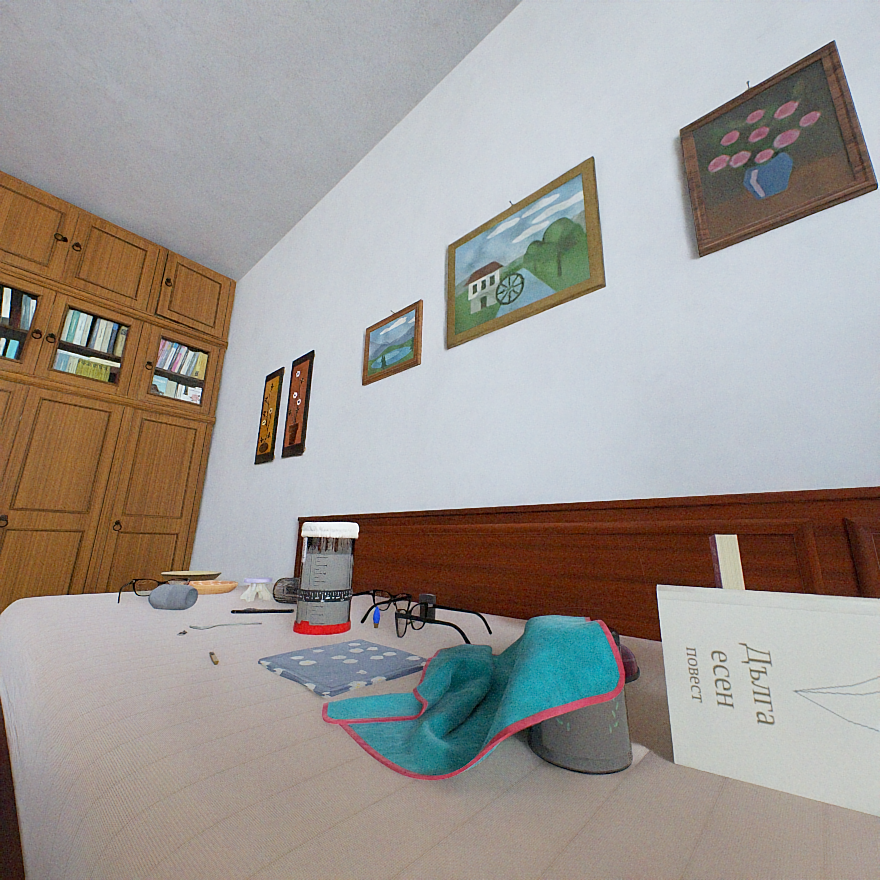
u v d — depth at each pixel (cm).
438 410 134.6
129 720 36.4
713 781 28.8
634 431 90.8
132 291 249.8
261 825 23.2
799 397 72.7
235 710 38.6
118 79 175.1
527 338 115.8
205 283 281.9
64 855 26.6
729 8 95.1
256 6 150.1
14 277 211.3
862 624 27.5
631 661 50.1
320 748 31.9
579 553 88.8
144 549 235.1
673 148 97.6
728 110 89.4
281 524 191.1
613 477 91.9
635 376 93.0
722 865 21.1
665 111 100.9
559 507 93.4
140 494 237.5
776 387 75.2
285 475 197.9
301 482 186.2
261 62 167.6
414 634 73.2
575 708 29.2
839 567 61.7
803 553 64.4
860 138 72.7
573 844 22.3
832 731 27.2
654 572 78.4
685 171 94.5
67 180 225.5
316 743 32.7
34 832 34.2
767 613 30.2
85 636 65.7
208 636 68.1
